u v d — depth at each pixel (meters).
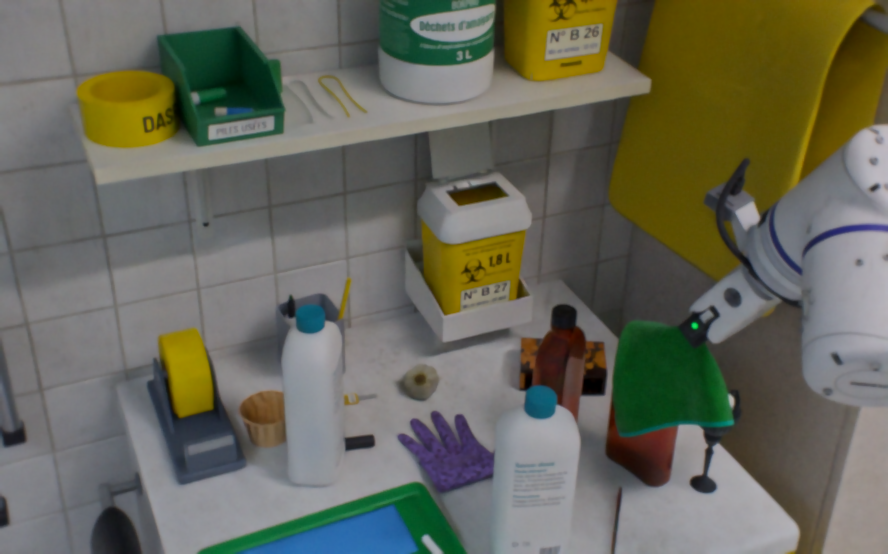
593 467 1.443
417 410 1.529
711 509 1.388
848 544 1.567
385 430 1.492
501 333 1.686
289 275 1.594
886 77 1.269
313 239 1.580
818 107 1.333
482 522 1.356
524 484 1.210
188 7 1.343
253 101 1.359
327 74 1.444
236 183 1.485
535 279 1.796
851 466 1.474
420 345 1.655
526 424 1.188
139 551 1.472
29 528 1.631
